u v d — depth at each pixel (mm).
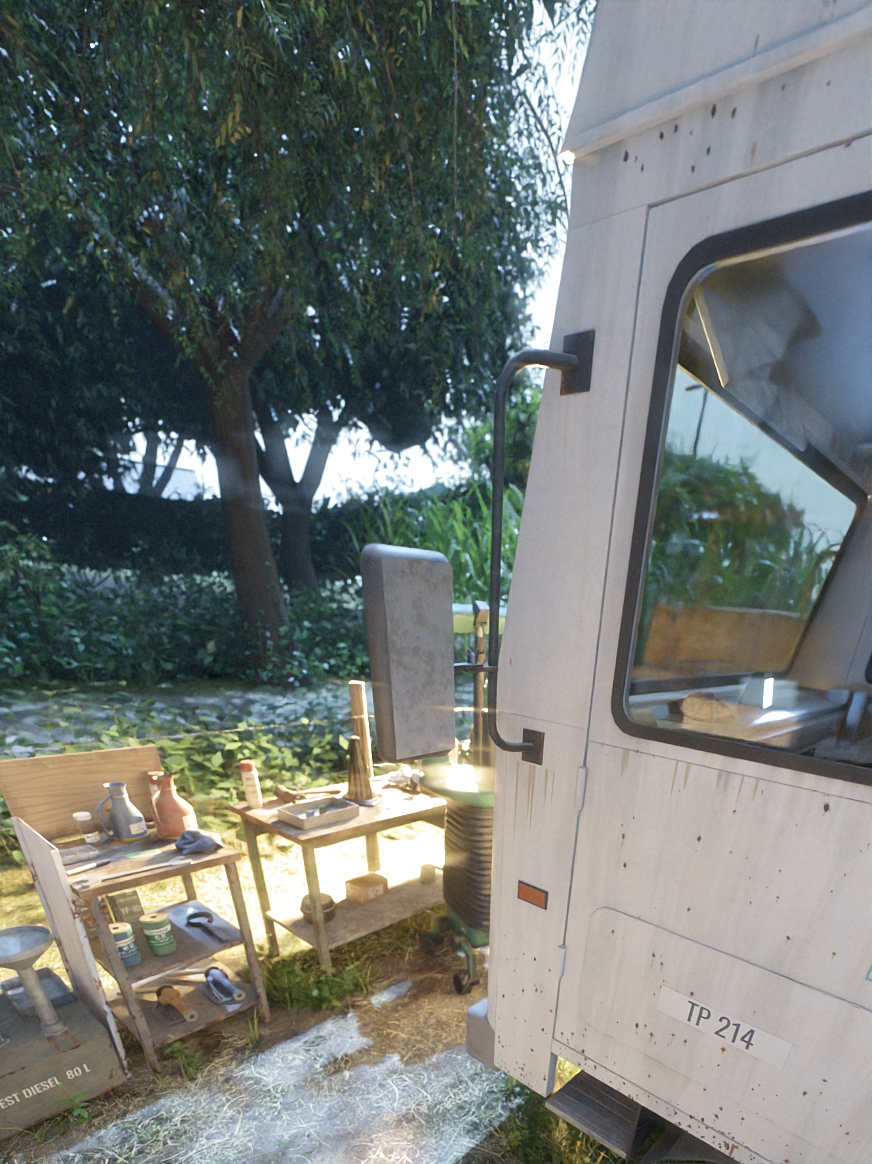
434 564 923
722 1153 1432
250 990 2623
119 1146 2019
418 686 990
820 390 1477
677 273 799
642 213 801
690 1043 1303
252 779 2590
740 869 1076
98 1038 2068
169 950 2239
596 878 1300
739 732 1466
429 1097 2326
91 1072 2095
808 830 974
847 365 1328
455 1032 2690
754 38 675
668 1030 1329
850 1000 1039
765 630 4107
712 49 699
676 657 4571
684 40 711
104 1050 2101
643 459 913
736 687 2215
